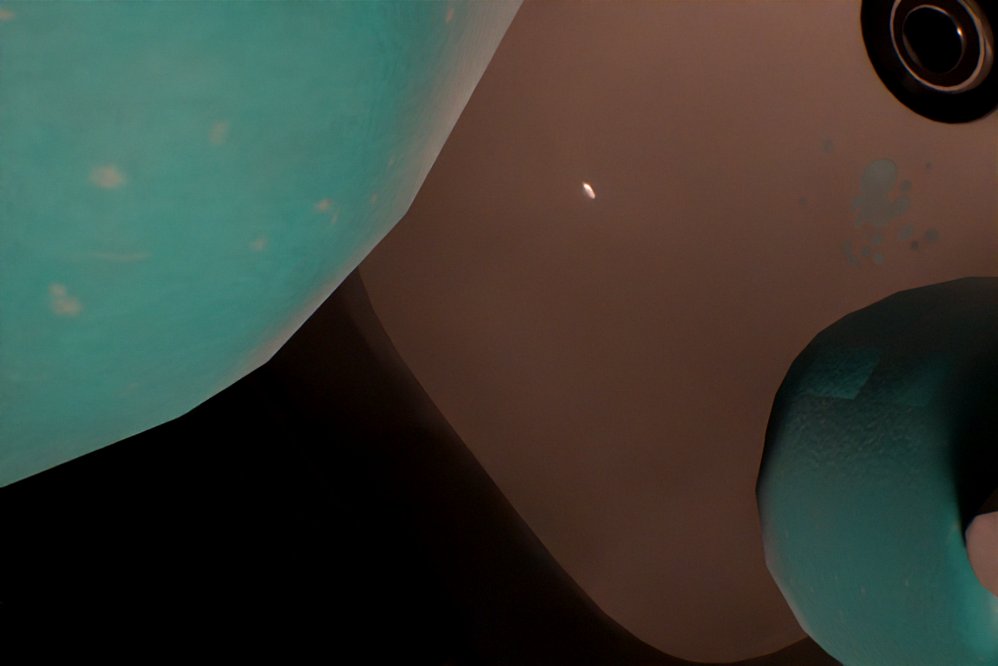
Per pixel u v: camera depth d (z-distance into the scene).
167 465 1.178
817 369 0.116
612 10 0.819
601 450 0.856
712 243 0.866
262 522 1.121
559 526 0.837
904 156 0.774
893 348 0.111
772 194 0.833
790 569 0.115
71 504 1.297
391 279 0.850
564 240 0.882
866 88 0.773
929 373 0.106
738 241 0.856
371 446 0.891
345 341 0.867
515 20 0.783
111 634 1.310
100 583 1.316
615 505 0.846
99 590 1.315
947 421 0.102
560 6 0.795
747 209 0.846
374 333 0.849
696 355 0.875
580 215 0.884
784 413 0.117
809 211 0.822
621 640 0.816
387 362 0.852
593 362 0.870
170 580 1.193
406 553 0.911
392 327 0.849
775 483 0.116
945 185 0.765
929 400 0.105
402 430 0.866
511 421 0.851
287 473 1.073
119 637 1.313
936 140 0.759
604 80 0.855
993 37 0.717
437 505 0.872
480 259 0.870
